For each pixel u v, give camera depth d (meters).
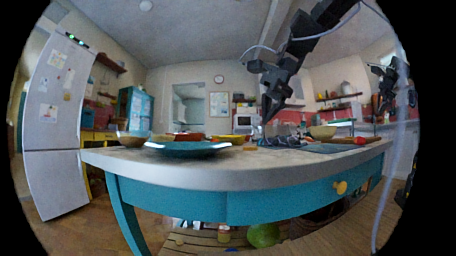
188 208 0.198
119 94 1.811
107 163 0.157
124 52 1.745
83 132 0.787
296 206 0.160
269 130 0.652
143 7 0.849
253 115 2.051
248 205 0.170
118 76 1.760
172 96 2.733
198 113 5.822
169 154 0.201
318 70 2.082
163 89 2.663
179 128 5.593
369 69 0.677
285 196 0.165
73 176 0.521
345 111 1.541
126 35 1.357
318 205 0.154
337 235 0.082
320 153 0.183
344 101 1.545
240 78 2.529
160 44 1.882
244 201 0.171
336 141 0.310
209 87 2.577
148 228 0.679
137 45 1.737
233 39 1.862
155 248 0.481
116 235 0.457
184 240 0.452
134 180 0.211
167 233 0.674
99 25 0.812
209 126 2.532
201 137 0.591
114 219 0.629
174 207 0.200
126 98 1.860
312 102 2.339
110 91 1.620
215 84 2.569
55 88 0.317
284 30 1.368
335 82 1.696
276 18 1.031
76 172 0.571
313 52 1.661
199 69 2.623
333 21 0.064
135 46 1.748
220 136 0.460
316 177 0.126
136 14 0.979
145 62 2.423
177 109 4.689
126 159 0.158
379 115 0.600
